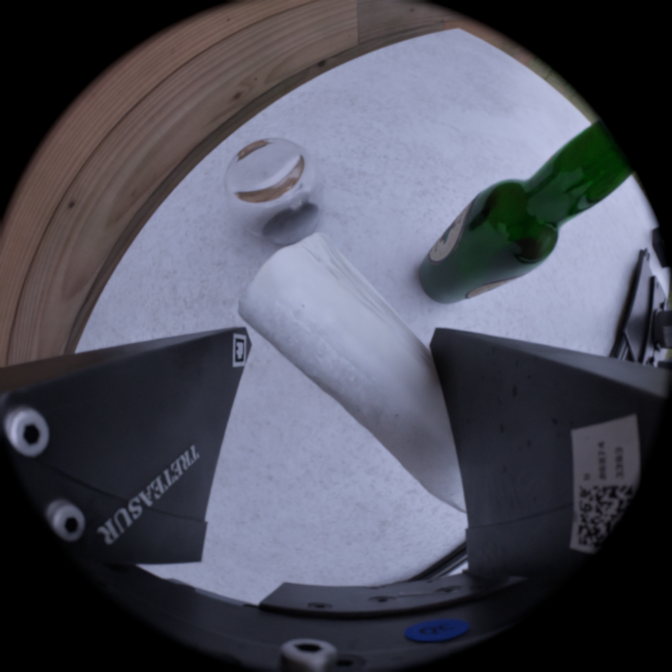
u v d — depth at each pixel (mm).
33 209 121
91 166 161
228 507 245
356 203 240
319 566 235
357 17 189
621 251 205
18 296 153
